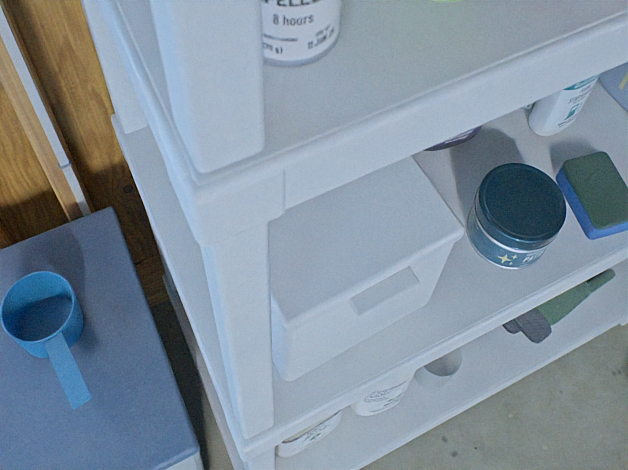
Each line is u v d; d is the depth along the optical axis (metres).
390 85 0.325
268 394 0.583
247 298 0.411
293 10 0.301
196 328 0.727
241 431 0.658
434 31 0.345
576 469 1.232
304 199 0.336
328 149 0.311
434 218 0.622
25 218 1.115
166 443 0.789
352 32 0.343
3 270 0.895
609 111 0.897
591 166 0.810
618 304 1.240
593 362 1.336
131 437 0.792
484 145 0.863
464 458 1.236
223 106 0.264
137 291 0.885
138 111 0.830
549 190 0.754
